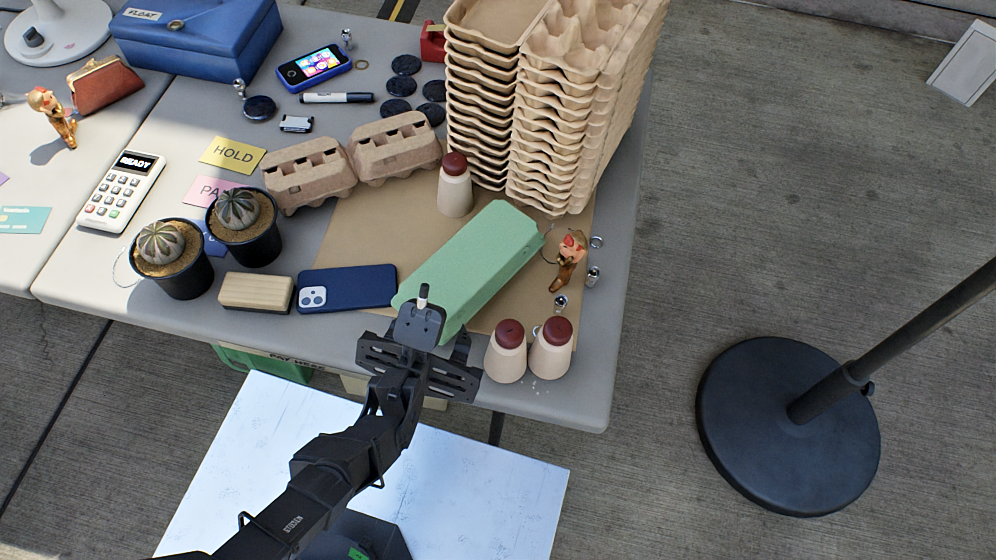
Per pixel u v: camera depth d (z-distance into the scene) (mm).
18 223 991
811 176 2079
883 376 1714
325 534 789
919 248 1944
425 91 1168
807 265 1895
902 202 2038
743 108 2232
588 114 851
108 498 1476
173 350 1678
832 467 1516
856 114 2242
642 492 1532
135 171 1030
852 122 2220
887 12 2566
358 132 1019
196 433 1565
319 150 996
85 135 1093
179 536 788
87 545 1420
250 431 861
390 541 788
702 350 1736
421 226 1017
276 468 837
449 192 980
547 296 959
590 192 997
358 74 1194
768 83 2306
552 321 815
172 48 1118
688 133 2158
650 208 1984
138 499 1478
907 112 2259
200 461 1530
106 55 1200
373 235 1005
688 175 2060
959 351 1762
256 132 1110
